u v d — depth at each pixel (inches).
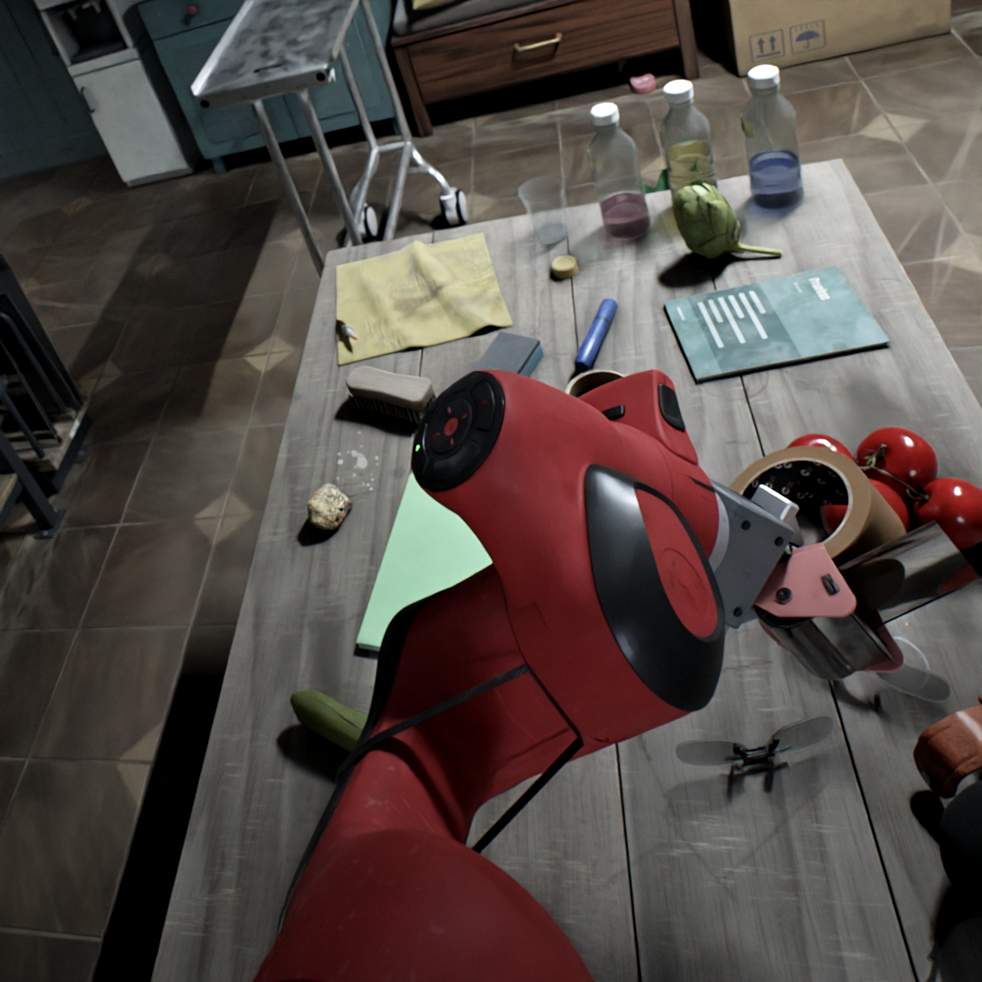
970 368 75.38
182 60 140.91
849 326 44.58
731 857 29.68
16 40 167.41
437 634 19.47
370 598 41.49
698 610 17.46
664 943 28.53
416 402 48.82
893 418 40.13
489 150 128.87
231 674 41.36
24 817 72.55
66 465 104.02
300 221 90.49
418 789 17.06
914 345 42.78
